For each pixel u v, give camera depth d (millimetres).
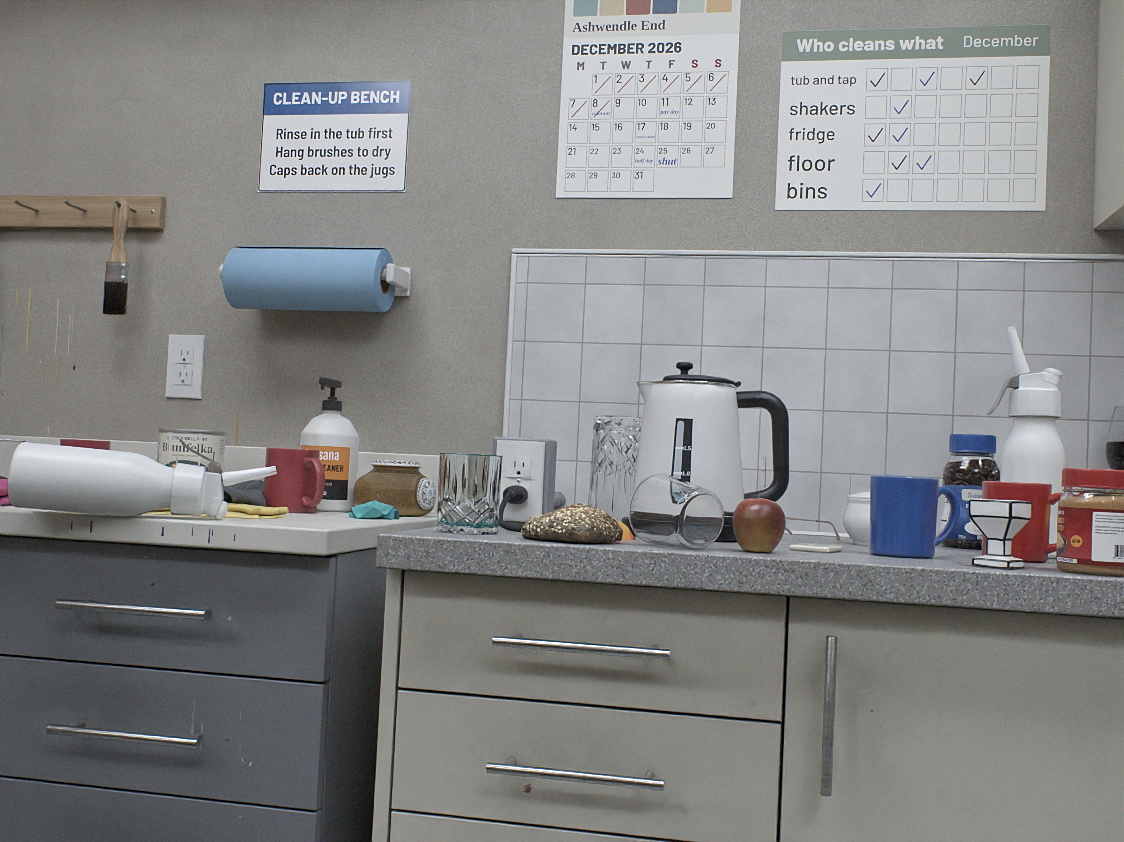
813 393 1817
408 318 1963
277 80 2034
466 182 1956
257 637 1376
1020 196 1780
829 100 1844
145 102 2081
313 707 1358
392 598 1336
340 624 1399
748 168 1865
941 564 1240
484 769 1304
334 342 1987
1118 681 1182
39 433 2088
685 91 1889
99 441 1933
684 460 1486
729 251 1852
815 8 1857
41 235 2108
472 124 1959
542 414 1900
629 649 1237
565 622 1295
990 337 1770
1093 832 1179
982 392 1768
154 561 1407
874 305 1806
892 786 1219
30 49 2133
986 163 1792
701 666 1264
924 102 1815
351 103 2002
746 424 1835
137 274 2066
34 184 2117
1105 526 1176
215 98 2055
